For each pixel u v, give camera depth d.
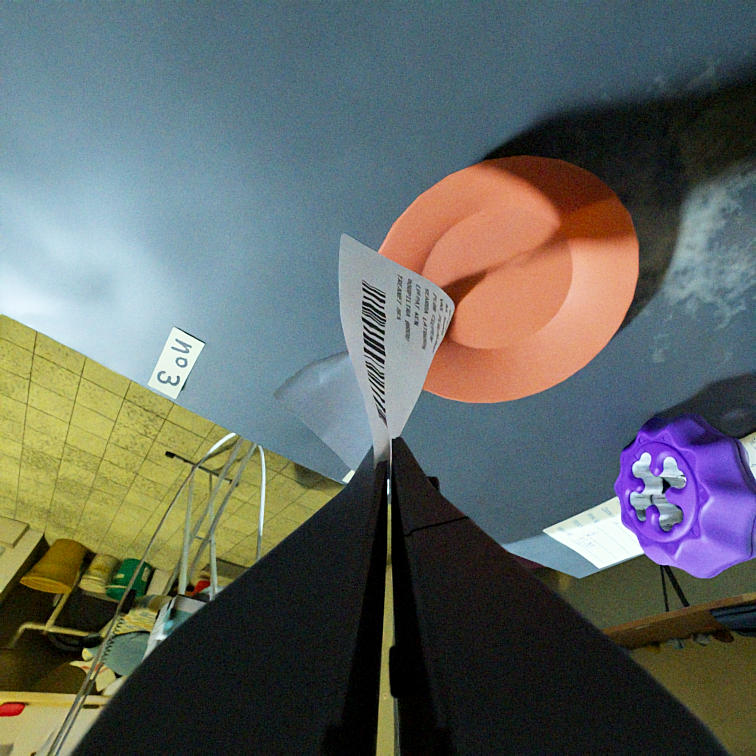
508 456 0.267
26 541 2.348
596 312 0.171
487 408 0.233
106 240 0.160
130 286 0.176
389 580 2.275
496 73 0.120
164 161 0.139
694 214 0.150
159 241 0.161
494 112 0.128
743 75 0.118
